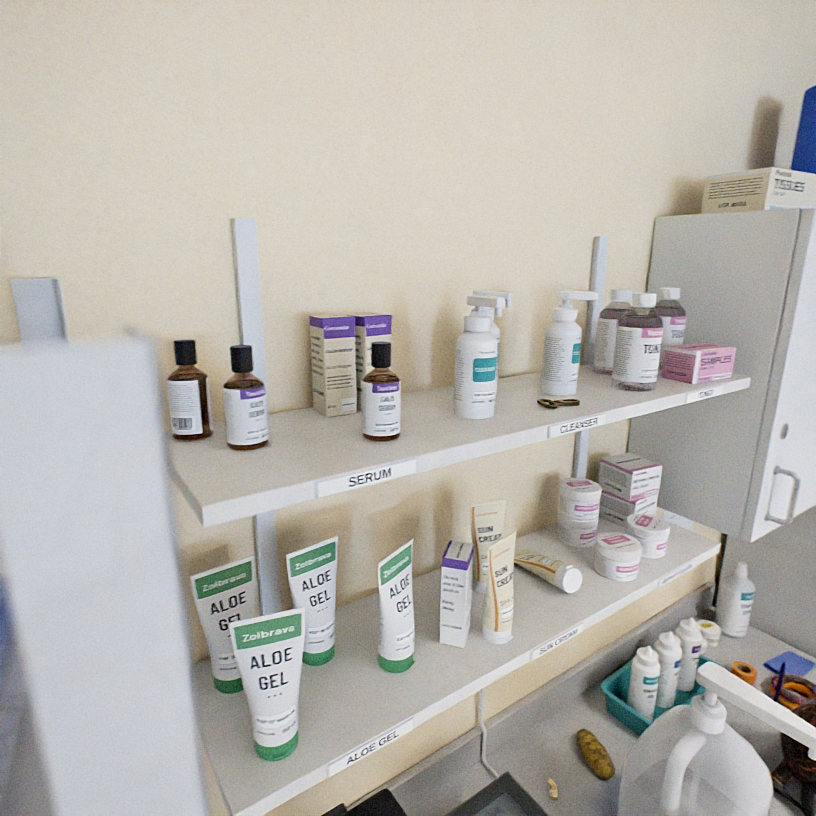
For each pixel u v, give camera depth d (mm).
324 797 854
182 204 554
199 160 554
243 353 503
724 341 935
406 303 736
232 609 601
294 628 523
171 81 525
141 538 130
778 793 982
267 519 673
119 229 527
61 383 113
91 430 118
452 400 709
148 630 136
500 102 752
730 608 1377
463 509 890
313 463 486
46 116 477
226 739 554
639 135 933
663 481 1068
